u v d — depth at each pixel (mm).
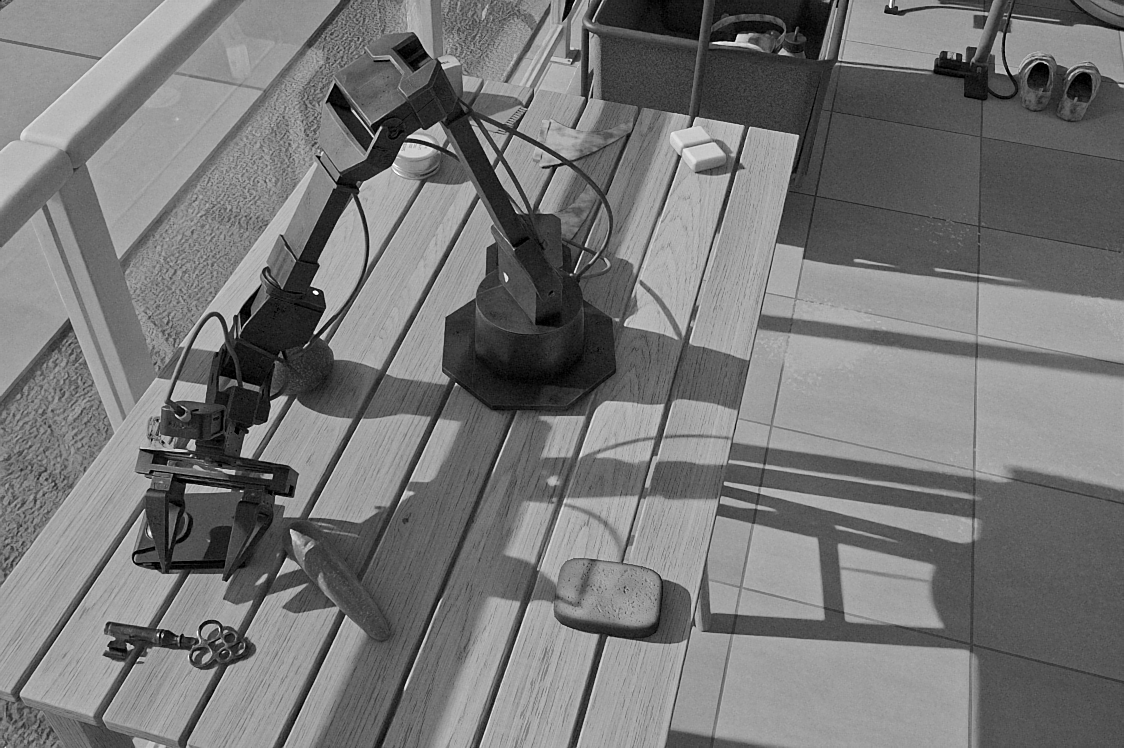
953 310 2520
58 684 1022
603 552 1141
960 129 3028
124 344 1278
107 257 1209
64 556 1117
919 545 2067
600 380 1293
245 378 1116
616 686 1038
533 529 1159
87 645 1050
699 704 1831
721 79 2372
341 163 998
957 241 2692
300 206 1053
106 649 1048
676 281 1437
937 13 3471
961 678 1880
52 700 1011
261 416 1092
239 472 1198
